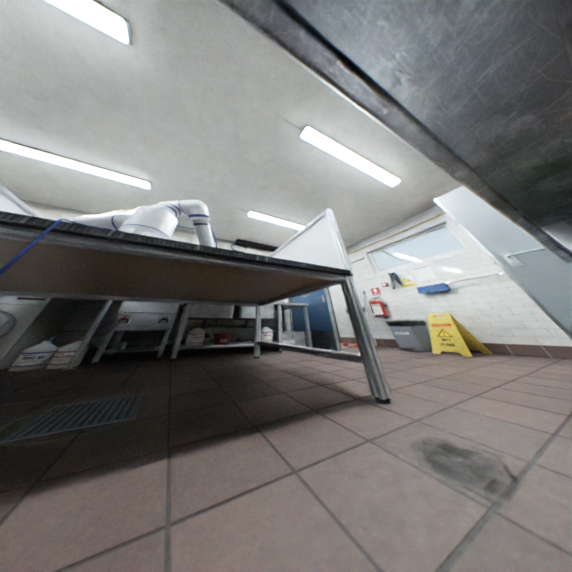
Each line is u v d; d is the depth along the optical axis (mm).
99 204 2372
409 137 280
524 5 177
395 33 192
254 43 1051
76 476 328
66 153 1686
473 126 283
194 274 899
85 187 2088
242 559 207
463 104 255
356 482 308
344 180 2038
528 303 1594
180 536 231
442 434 441
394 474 323
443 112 264
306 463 352
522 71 222
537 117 272
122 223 673
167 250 599
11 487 307
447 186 2145
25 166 1813
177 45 1055
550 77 228
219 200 2328
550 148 320
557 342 1422
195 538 228
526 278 1025
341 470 334
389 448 393
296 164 1831
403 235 2767
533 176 380
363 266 3242
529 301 1592
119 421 525
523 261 1052
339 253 1061
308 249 1437
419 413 549
